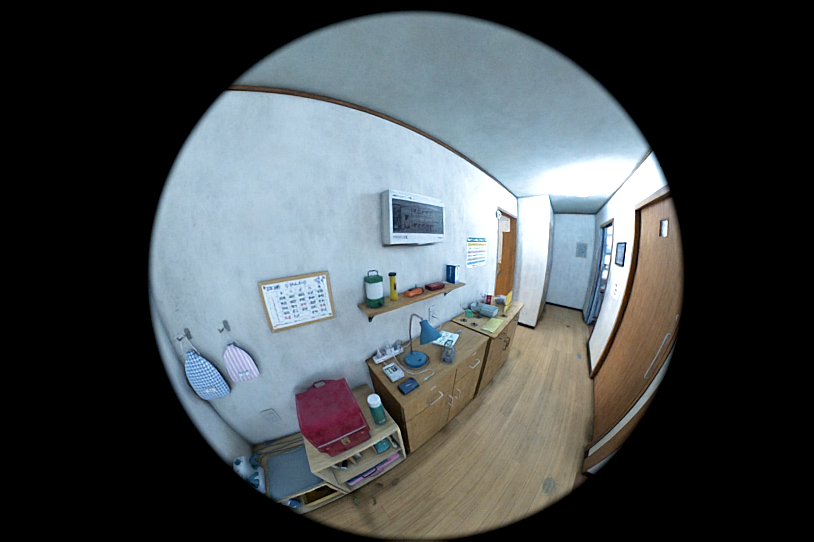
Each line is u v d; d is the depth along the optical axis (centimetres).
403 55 30.7
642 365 40.2
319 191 62.9
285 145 46.0
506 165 133.6
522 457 65.1
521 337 236.5
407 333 115.3
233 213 39.4
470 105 61.2
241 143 32.5
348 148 65.8
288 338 62.6
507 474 55.6
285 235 57.0
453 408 106.0
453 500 45.2
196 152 19.9
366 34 19.1
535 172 134.5
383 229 87.5
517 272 270.8
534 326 254.4
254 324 51.1
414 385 72.5
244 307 47.7
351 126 62.7
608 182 96.3
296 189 55.6
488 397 135.8
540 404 109.3
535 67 25.6
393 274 87.4
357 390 89.4
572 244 286.3
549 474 43.7
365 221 81.7
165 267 20.3
